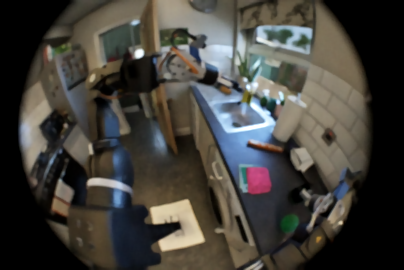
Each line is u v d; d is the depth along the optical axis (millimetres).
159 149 1648
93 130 151
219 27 880
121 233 65
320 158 330
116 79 158
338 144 205
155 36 577
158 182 1217
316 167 351
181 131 1825
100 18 490
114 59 1570
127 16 666
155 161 1469
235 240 402
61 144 508
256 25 569
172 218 558
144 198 1023
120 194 126
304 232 52
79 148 822
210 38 970
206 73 212
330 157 254
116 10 525
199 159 1513
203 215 908
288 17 257
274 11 319
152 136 1876
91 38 632
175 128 1775
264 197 327
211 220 856
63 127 655
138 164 1406
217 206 806
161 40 883
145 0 576
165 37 870
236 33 926
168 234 252
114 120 195
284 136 528
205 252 551
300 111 392
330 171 235
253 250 205
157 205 976
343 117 169
